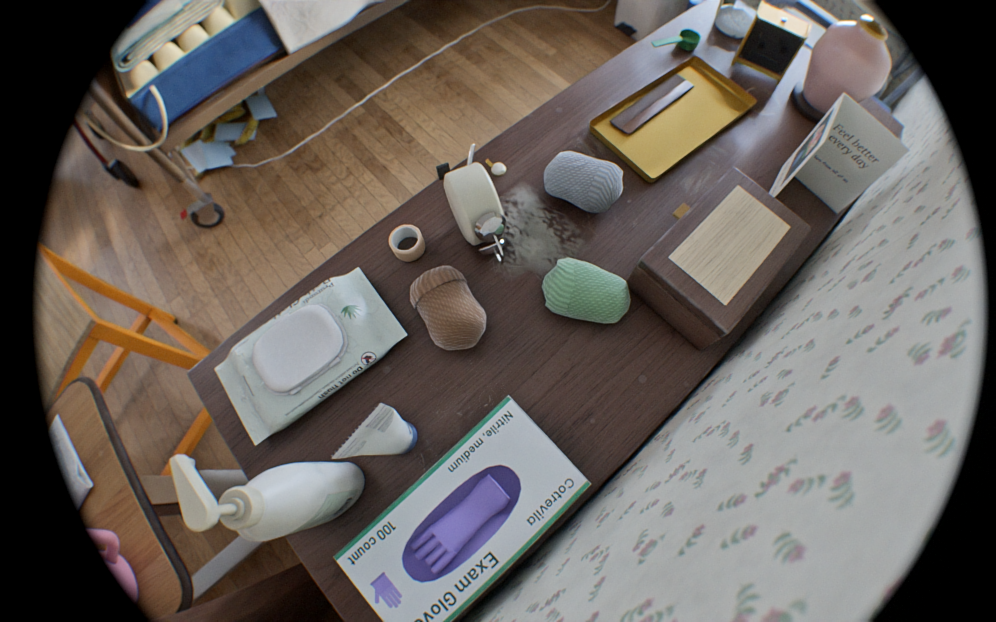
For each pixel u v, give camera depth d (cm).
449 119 167.9
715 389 44.5
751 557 15.8
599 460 48.1
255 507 29.9
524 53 180.8
